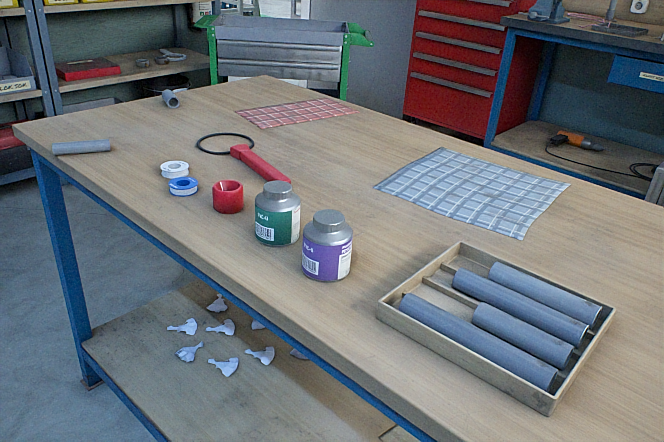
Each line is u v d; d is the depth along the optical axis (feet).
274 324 2.564
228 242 2.851
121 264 7.218
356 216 3.178
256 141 4.113
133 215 3.124
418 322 2.221
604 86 10.517
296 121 4.525
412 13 11.844
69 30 9.615
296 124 4.492
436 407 1.965
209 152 3.848
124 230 7.966
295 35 8.770
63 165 3.642
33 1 7.736
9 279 6.800
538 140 10.443
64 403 5.186
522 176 3.814
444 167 3.874
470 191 3.554
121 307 6.456
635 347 2.312
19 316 6.216
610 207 3.476
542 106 11.475
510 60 9.501
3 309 6.304
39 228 7.880
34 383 5.377
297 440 4.279
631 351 2.289
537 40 10.734
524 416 1.952
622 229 3.227
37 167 4.220
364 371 2.108
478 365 2.082
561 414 1.970
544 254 2.929
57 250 4.579
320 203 3.294
